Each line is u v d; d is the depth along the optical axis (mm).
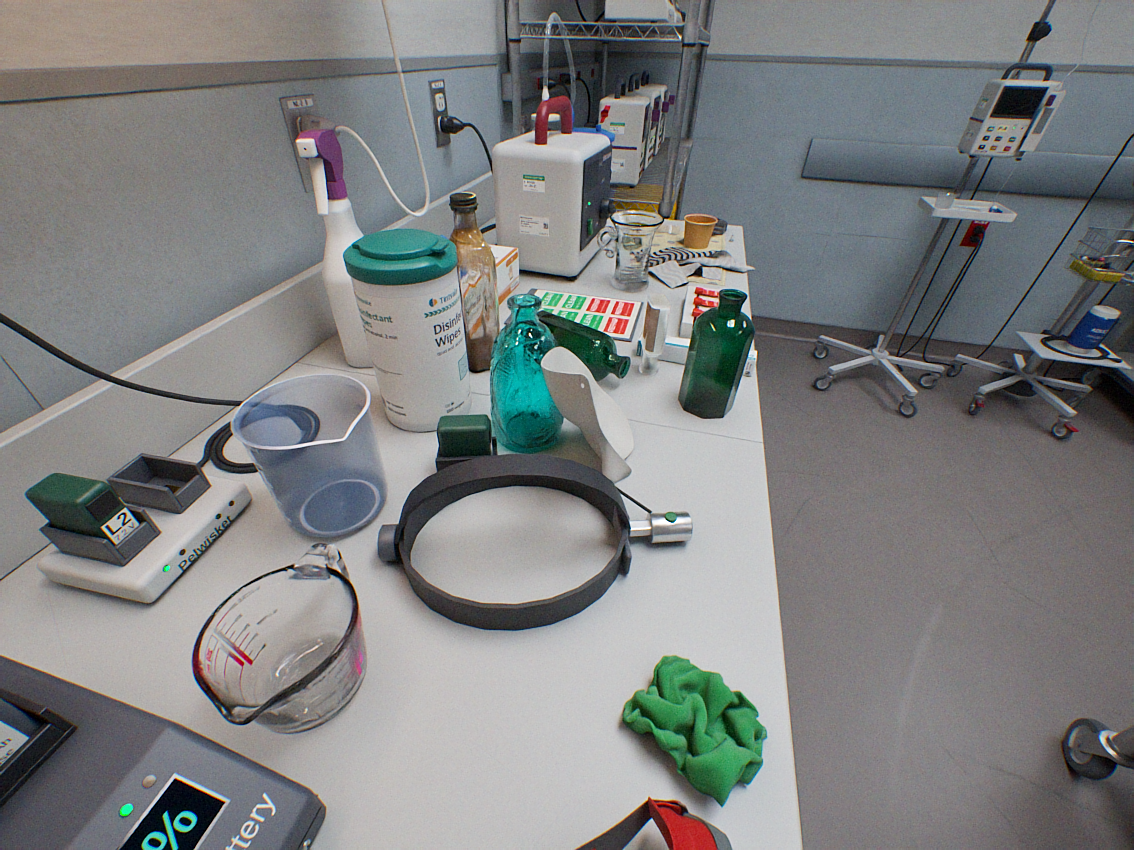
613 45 2129
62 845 218
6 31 386
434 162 1031
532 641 374
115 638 369
